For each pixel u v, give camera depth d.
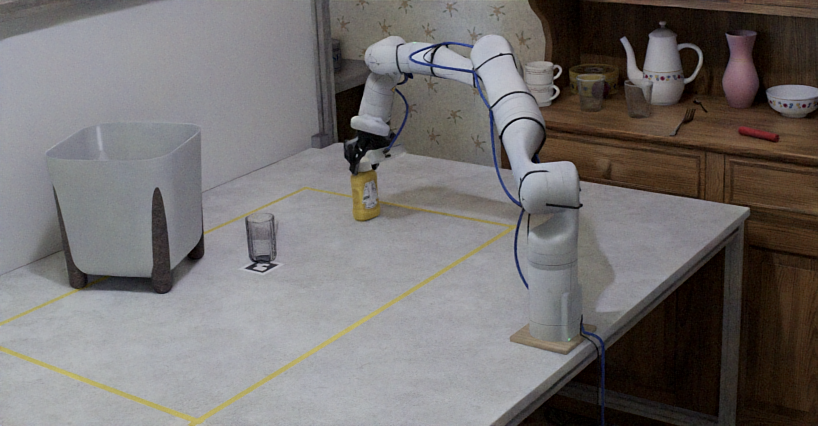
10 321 2.579
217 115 3.360
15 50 2.807
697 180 3.111
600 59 3.675
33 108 2.866
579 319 2.333
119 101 3.075
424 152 4.214
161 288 2.670
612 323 2.394
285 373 2.281
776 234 3.010
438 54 2.715
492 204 3.108
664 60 3.373
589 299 2.511
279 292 2.652
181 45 3.224
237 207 3.207
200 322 2.525
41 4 2.812
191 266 2.827
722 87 3.451
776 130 3.110
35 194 2.897
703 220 2.898
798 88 3.284
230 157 3.419
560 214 2.297
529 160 2.288
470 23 3.976
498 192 3.193
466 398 2.144
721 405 3.080
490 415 2.079
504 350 2.314
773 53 3.333
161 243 2.643
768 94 3.218
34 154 2.882
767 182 2.995
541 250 2.274
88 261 2.687
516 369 2.236
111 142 2.900
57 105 2.921
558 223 2.285
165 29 3.172
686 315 3.220
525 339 2.328
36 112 2.874
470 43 3.994
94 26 2.985
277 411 2.142
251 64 3.445
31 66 2.848
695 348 3.225
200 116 3.308
